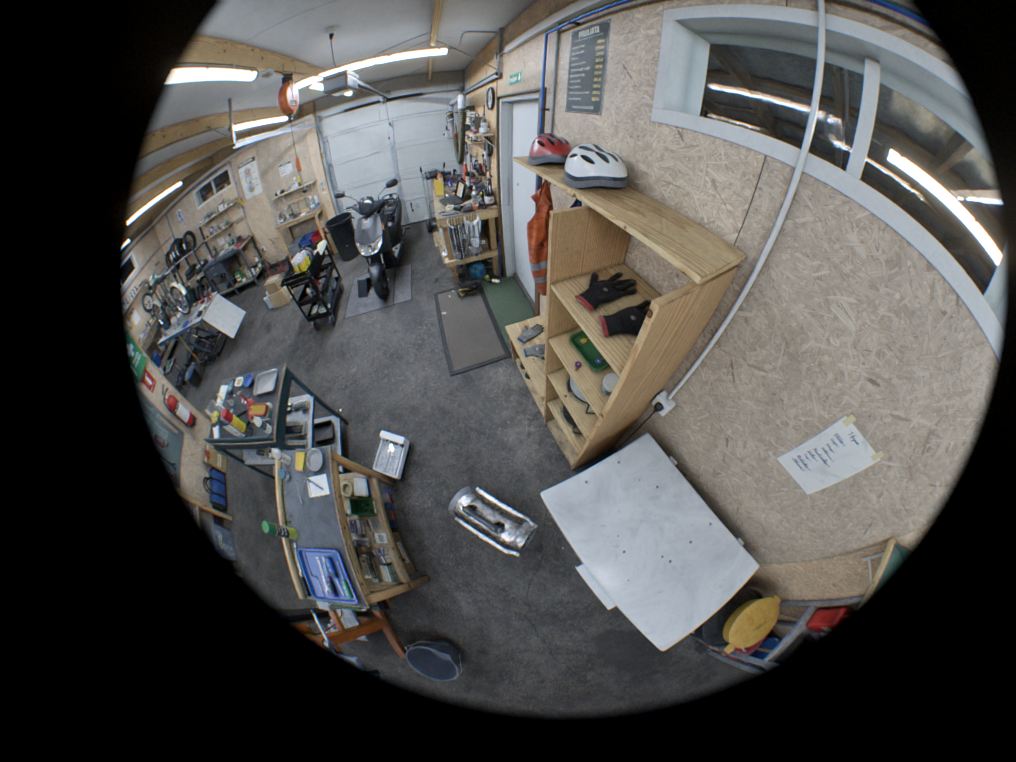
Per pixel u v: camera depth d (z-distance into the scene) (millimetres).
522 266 2774
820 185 314
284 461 450
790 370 447
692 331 635
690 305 497
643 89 645
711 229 612
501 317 2552
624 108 747
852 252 278
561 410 1397
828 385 341
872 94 134
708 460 738
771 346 499
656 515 629
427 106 3154
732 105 1449
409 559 666
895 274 185
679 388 840
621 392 621
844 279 304
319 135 2334
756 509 491
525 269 2698
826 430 323
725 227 570
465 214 2432
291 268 1593
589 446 992
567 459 1448
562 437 1582
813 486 309
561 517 637
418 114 3129
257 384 636
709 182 574
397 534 784
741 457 591
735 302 579
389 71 2086
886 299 209
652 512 642
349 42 828
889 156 338
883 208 190
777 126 1272
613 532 586
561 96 1048
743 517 539
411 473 1207
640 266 920
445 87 3104
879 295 225
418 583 488
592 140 959
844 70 245
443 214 2395
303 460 533
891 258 192
